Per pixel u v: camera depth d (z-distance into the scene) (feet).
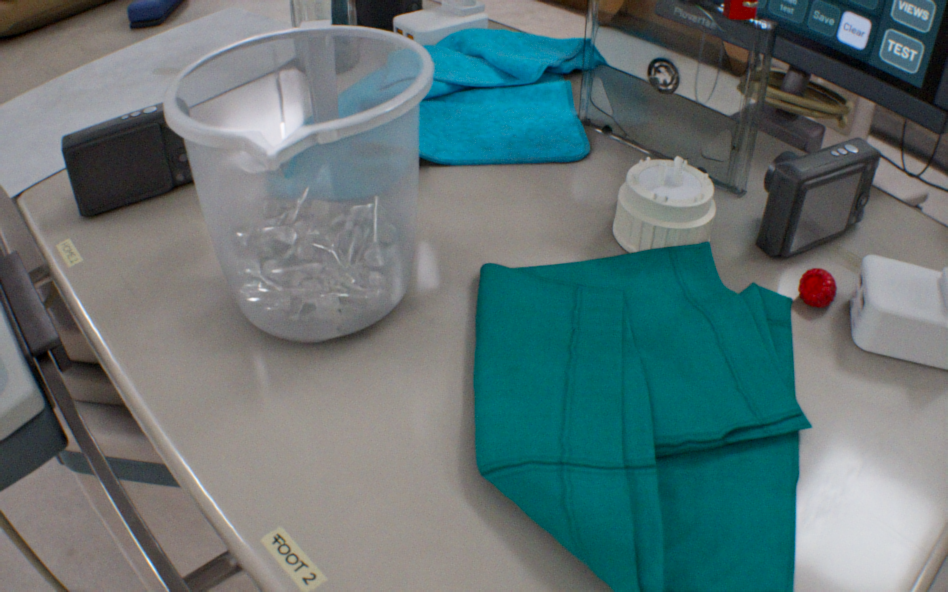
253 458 1.068
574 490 0.939
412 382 1.191
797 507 0.990
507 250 1.456
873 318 1.189
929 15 1.572
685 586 0.894
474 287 1.371
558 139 1.778
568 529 0.919
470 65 2.018
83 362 2.235
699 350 1.187
